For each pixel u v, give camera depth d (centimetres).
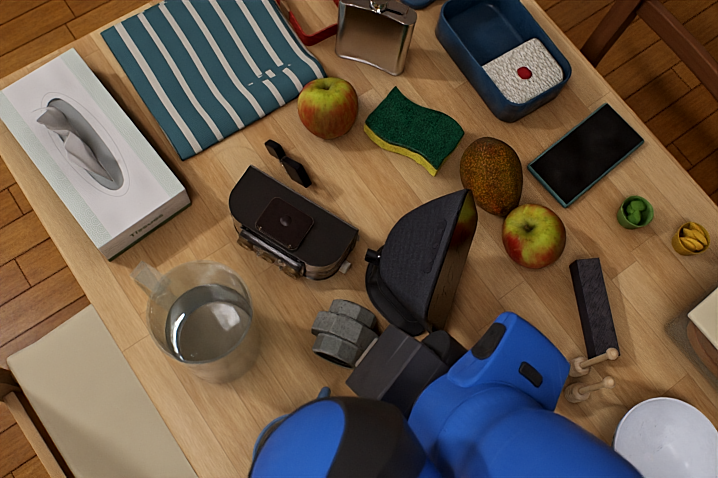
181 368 78.5
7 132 85.9
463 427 43.9
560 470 36.0
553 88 88.0
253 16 93.2
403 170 88.3
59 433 98.5
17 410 105.0
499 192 82.1
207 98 88.7
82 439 98.5
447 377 49.2
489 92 89.2
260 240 78.2
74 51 84.3
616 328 83.8
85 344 102.7
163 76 89.4
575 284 84.3
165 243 82.9
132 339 79.1
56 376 100.9
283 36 92.5
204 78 89.8
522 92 88.7
